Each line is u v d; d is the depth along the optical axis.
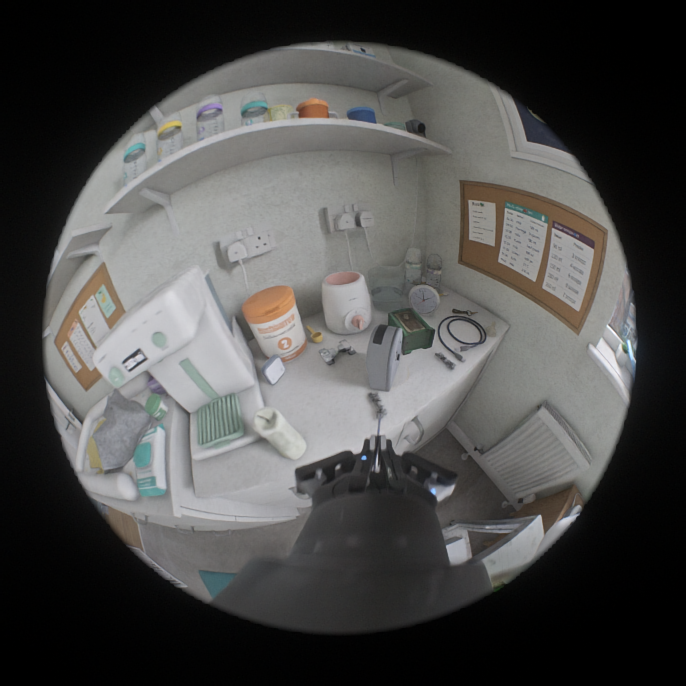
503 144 0.146
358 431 0.311
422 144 0.274
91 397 0.246
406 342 0.426
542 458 0.280
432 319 0.526
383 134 0.241
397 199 0.533
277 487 0.308
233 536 0.525
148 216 0.225
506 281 0.417
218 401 0.334
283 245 0.485
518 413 0.478
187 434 0.357
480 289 0.544
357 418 0.332
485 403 0.667
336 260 0.585
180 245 0.334
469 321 0.485
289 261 0.520
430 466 0.112
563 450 0.191
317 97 0.200
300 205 0.435
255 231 0.400
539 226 0.219
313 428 0.327
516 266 0.358
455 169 0.364
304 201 0.432
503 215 0.315
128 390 0.323
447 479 0.090
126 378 0.130
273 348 0.436
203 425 0.286
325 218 0.486
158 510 0.117
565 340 0.253
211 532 0.502
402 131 0.227
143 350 0.136
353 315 0.476
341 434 0.311
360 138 0.272
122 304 0.287
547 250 0.230
